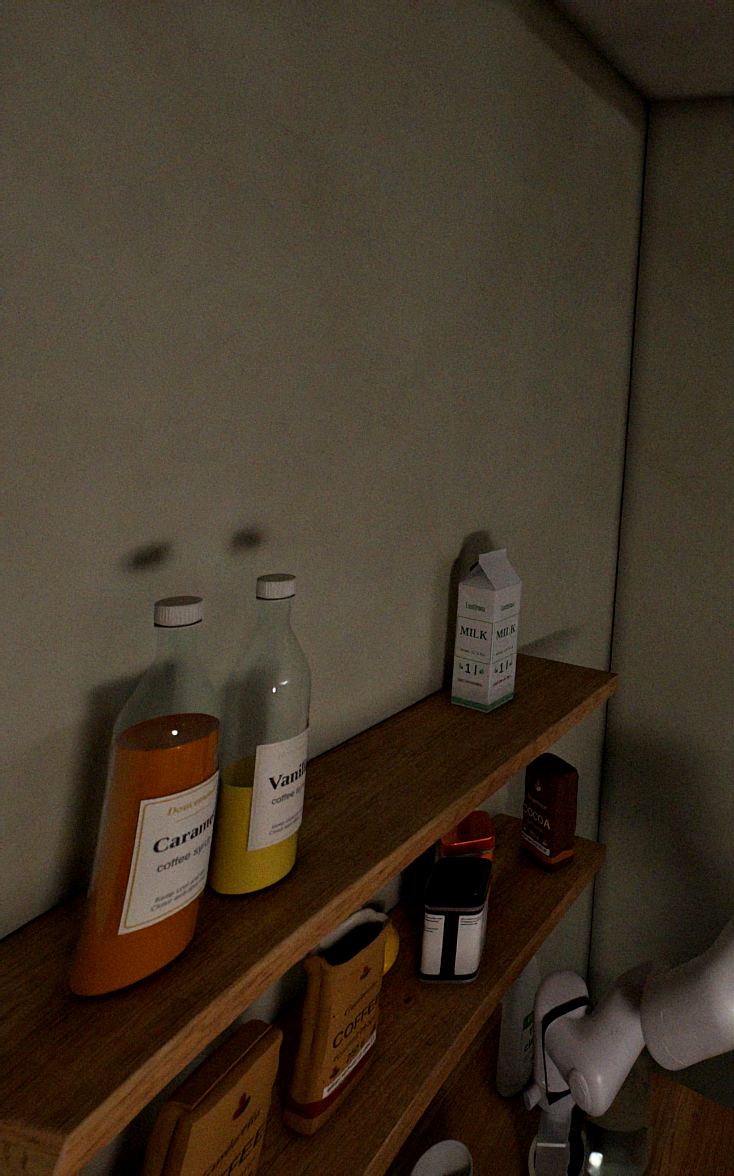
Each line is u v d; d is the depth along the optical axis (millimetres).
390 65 1051
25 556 704
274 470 927
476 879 1105
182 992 672
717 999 900
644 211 1863
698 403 1826
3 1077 634
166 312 792
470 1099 1358
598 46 1573
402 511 1143
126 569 779
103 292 738
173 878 682
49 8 701
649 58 1609
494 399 1340
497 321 1329
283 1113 920
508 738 1114
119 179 745
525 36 1343
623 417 1870
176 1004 662
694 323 1825
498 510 1384
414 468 1159
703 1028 908
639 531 1891
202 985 676
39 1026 663
